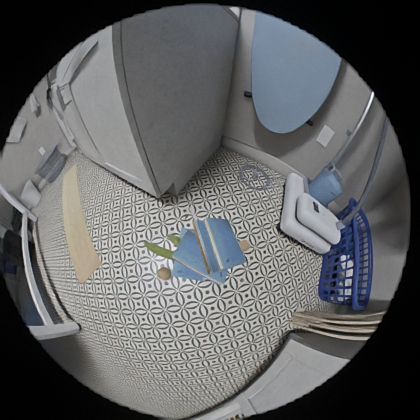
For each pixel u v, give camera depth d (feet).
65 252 1.214
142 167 0.973
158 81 0.481
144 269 1.330
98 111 0.545
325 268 1.203
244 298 1.214
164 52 0.274
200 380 0.505
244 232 1.620
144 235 1.535
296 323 0.866
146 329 0.944
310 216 1.060
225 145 2.417
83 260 1.233
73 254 1.224
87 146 1.386
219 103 1.389
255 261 1.437
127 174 1.346
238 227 1.651
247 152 2.282
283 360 0.397
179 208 1.746
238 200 1.855
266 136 1.794
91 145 1.176
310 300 1.083
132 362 0.563
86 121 0.725
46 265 0.923
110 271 1.252
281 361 0.402
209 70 0.717
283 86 0.735
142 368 0.531
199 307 1.160
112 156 1.173
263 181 2.087
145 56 0.230
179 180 1.675
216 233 1.338
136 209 1.708
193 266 1.085
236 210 1.772
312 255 1.445
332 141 0.976
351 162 0.879
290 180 1.673
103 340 0.658
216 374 0.586
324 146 1.157
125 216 1.645
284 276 1.324
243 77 1.028
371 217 0.791
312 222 1.064
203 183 1.975
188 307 1.154
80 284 1.042
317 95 0.512
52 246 1.177
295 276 1.310
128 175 1.338
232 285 1.296
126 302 1.090
